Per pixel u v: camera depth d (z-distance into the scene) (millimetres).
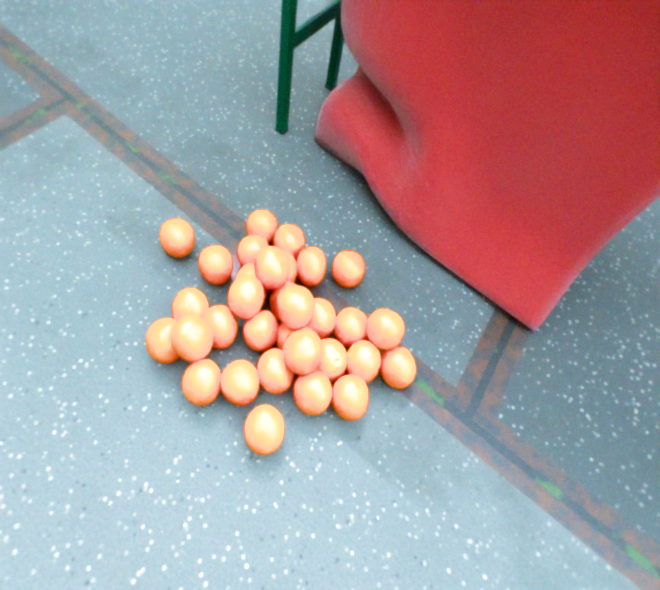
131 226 707
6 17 932
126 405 563
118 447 536
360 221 773
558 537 547
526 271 673
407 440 583
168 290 656
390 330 565
